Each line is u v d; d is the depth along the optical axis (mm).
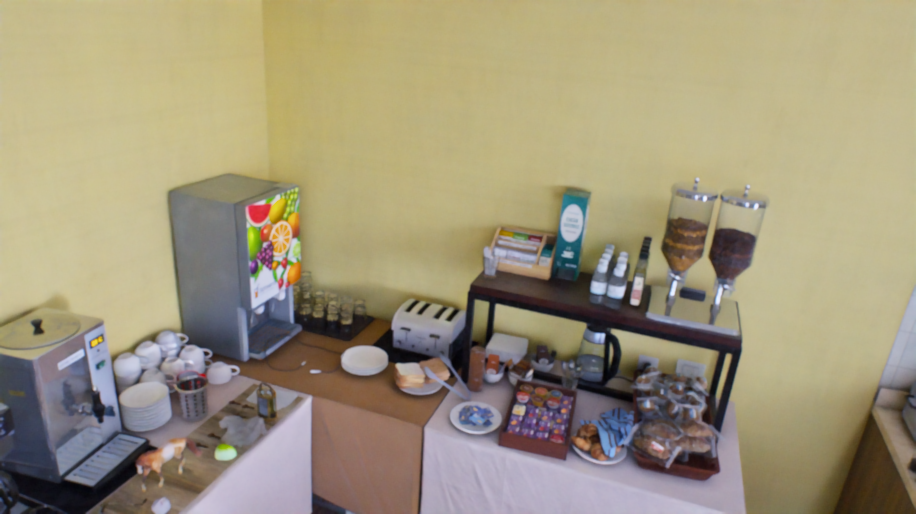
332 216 3096
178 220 2532
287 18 2828
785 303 2501
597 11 2383
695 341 2250
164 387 2277
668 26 2318
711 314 2338
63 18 1978
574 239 2536
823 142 2271
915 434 2253
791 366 2575
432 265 2995
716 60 2302
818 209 2349
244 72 2826
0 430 1629
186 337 2607
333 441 2537
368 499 2579
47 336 1872
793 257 2435
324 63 2839
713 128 2380
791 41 2203
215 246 2511
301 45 2849
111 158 2245
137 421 2177
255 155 3011
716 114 2361
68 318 1985
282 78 2938
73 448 1969
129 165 2325
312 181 3069
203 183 2639
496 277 2572
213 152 2734
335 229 3116
